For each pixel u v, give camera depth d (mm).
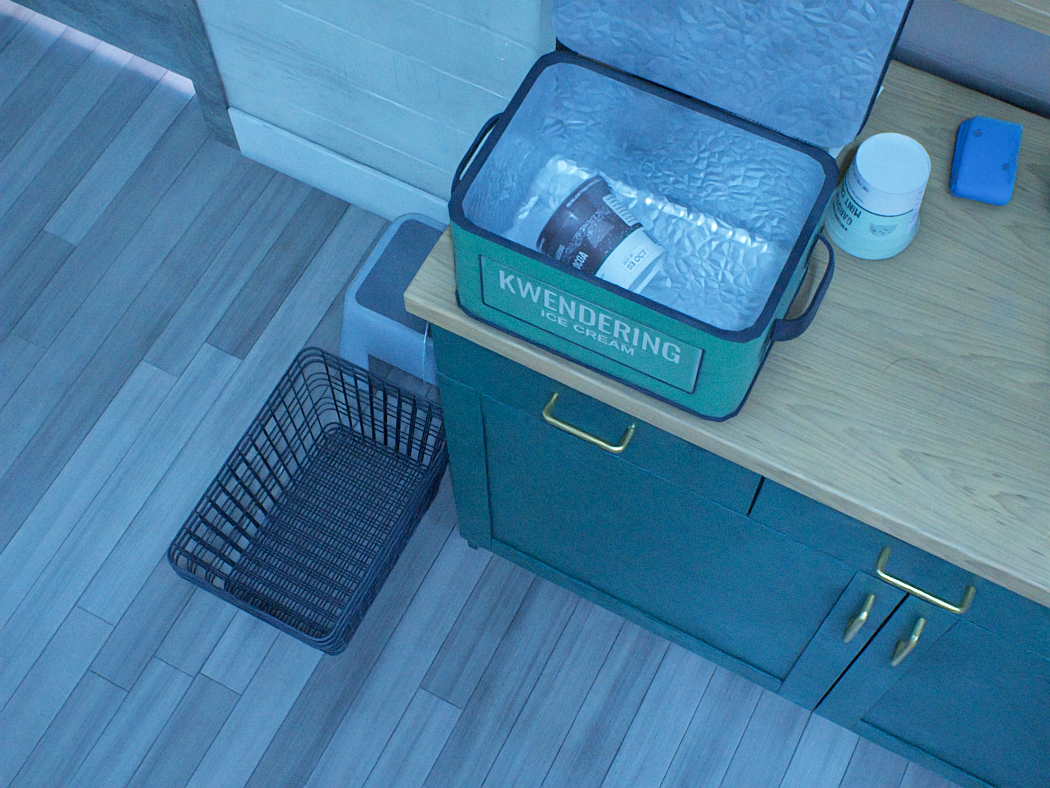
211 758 2151
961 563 1356
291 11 2169
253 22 2252
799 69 1276
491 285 1360
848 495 1362
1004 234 1492
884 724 1973
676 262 1469
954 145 1544
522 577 2273
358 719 2174
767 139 1337
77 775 2143
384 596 2262
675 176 1460
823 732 2155
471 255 1330
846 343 1436
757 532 1601
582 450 1652
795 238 1445
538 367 1456
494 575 2275
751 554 1682
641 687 2190
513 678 2199
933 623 1573
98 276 2538
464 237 1305
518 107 1357
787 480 1391
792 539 1570
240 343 2473
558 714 2173
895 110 1566
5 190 2625
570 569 2082
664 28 1312
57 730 2174
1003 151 1510
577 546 1977
